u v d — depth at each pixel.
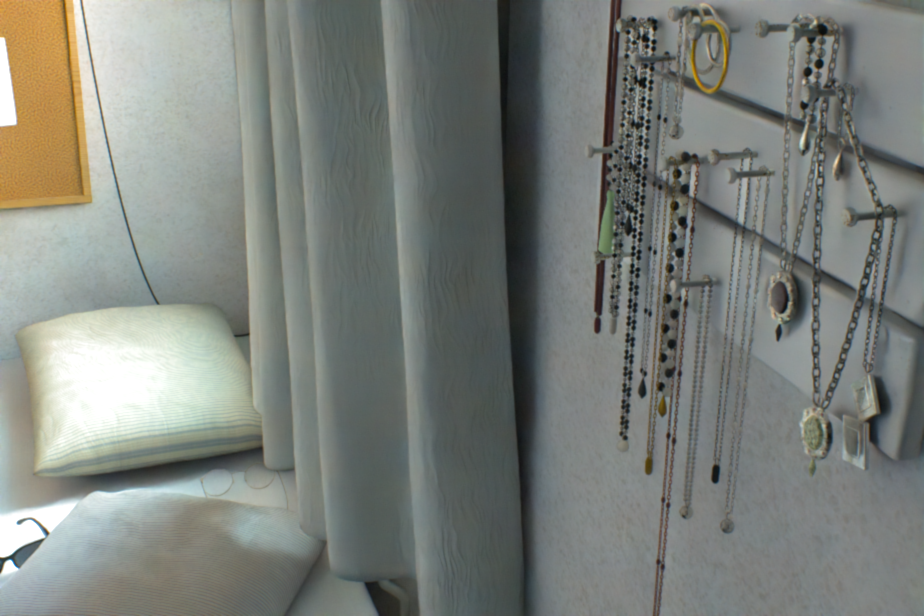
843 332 0.696
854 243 0.678
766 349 0.776
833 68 0.672
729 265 0.810
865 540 0.730
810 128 0.742
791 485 0.802
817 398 0.727
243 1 1.511
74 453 2.016
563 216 1.125
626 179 0.896
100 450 2.033
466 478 1.248
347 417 1.408
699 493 0.925
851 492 0.739
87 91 2.502
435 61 1.120
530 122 1.180
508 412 1.243
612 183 0.970
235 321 2.769
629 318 0.948
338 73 1.276
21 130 2.478
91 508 1.810
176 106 2.567
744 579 0.873
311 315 1.470
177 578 1.621
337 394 1.400
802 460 0.786
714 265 0.828
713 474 0.840
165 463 2.106
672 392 0.951
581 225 1.088
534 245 1.202
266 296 1.633
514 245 1.256
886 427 0.667
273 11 1.366
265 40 1.519
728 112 0.792
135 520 1.766
